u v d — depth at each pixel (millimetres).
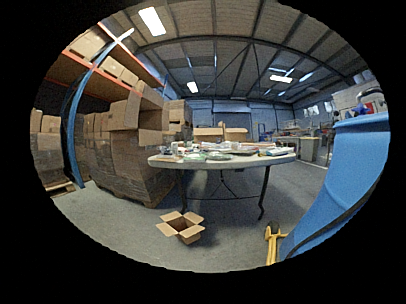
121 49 971
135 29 1083
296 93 6568
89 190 547
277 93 7574
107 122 712
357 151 73
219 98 9291
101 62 785
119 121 650
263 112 9123
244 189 1137
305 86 5043
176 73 5426
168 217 380
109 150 692
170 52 3272
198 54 3626
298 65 2992
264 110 9127
